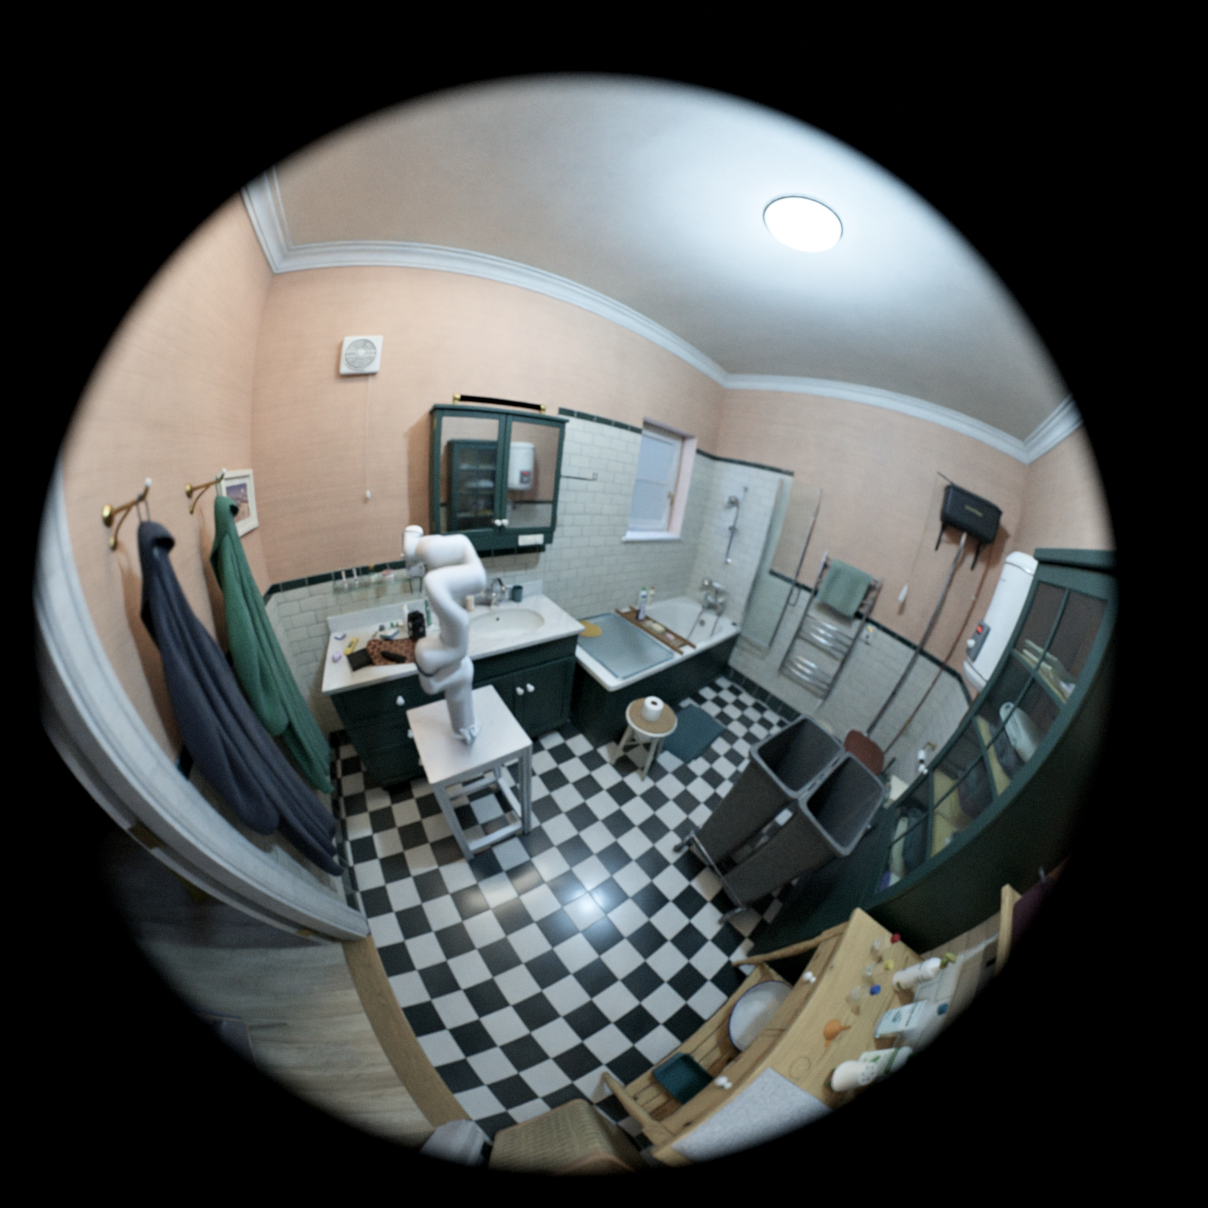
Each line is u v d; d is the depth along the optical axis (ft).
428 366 3.379
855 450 4.647
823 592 6.021
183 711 0.820
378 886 3.099
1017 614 1.062
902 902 0.972
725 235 1.521
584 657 6.327
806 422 5.441
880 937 0.902
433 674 2.617
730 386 6.759
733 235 1.470
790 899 3.096
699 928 3.093
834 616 6.131
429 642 2.533
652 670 6.202
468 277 2.755
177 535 1.077
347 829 3.757
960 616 3.234
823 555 6.126
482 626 5.698
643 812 5.157
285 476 2.895
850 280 1.233
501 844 4.316
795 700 7.367
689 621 9.679
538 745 6.432
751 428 6.789
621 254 2.446
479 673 4.749
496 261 2.640
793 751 3.915
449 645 2.597
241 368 1.427
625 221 1.688
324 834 2.251
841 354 3.058
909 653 4.461
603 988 2.309
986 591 2.562
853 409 4.278
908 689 4.501
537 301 3.558
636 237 1.994
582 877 3.953
